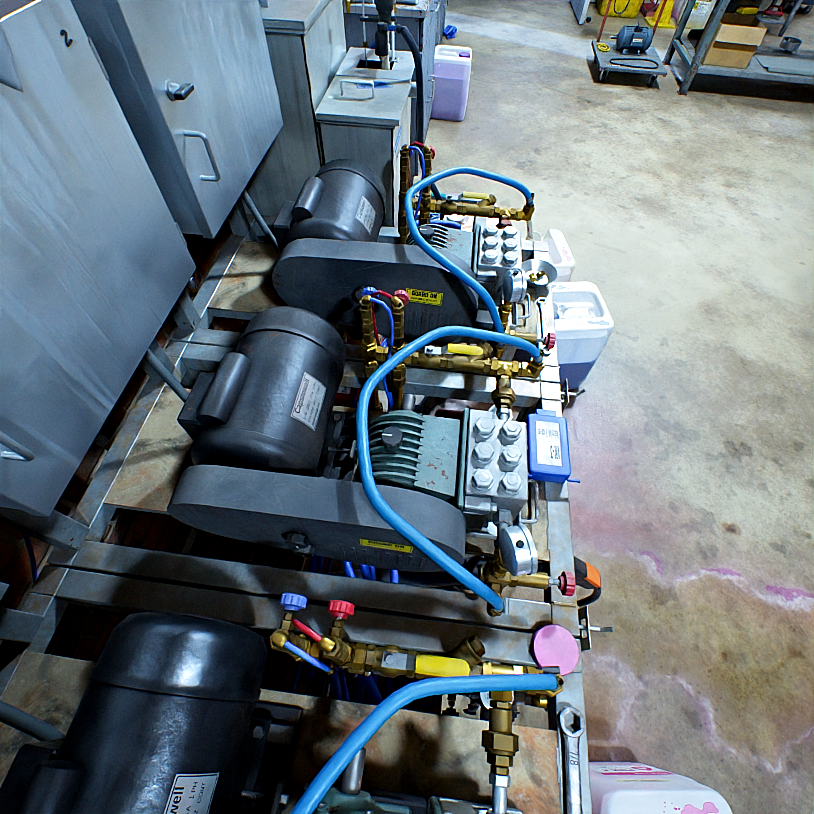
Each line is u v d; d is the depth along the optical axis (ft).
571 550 2.514
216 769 1.497
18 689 2.070
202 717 1.499
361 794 1.599
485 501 2.078
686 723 3.980
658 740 3.906
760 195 8.938
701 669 4.224
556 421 2.840
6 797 1.411
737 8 14.534
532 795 1.911
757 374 6.294
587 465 5.416
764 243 8.034
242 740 1.642
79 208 1.589
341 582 2.386
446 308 2.991
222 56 2.387
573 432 5.674
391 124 3.424
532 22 14.405
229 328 5.240
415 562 2.218
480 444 2.164
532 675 1.602
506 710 1.724
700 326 6.797
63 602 2.374
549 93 11.342
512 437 2.220
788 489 5.304
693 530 4.992
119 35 1.732
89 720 1.443
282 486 1.903
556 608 2.340
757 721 3.997
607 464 5.431
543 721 3.967
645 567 4.751
